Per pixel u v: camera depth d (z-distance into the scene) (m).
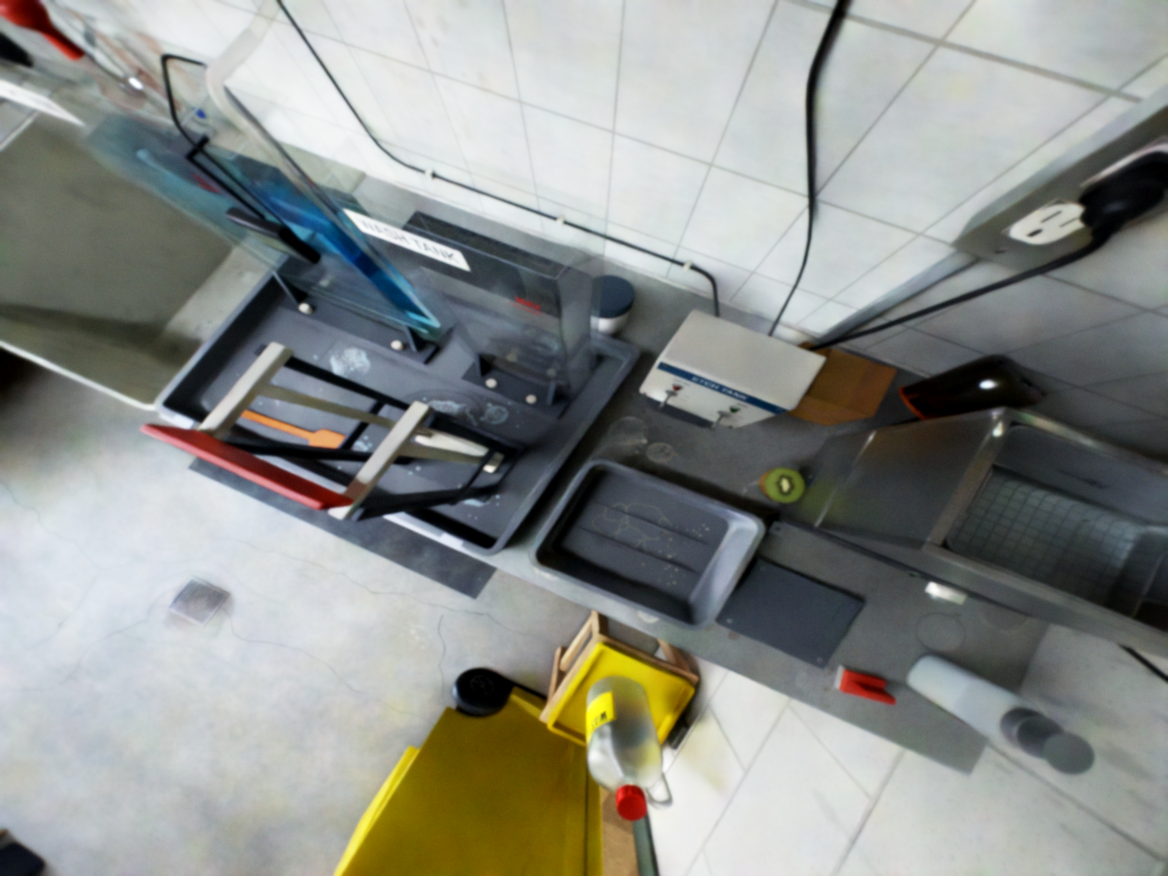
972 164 0.236
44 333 0.636
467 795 0.819
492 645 1.273
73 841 1.222
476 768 0.894
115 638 1.311
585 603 0.431
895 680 0.410
